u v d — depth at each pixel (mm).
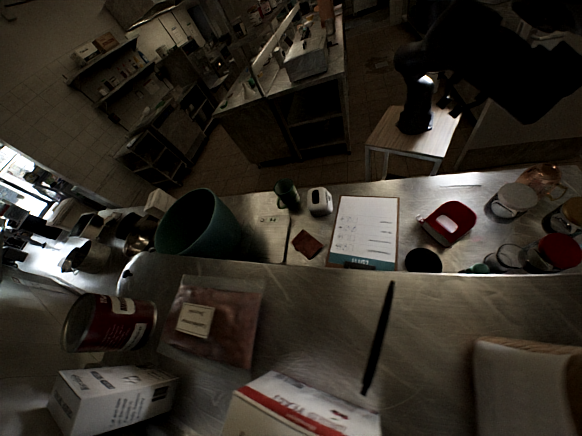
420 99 730
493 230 475
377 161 1854
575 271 351
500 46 185
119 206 2737
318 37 1402
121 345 281
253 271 320
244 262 338
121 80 2684
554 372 76
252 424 138
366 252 574
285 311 265
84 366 327
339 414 157
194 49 3170
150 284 396
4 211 3572
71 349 229
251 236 785
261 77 1881
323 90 1907
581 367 64
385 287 235
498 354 126
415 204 600
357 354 208
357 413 164
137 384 213
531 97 186
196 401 237
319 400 176
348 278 258
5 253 4532
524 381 93
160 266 415
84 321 249
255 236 754
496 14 167
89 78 2278
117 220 1352
